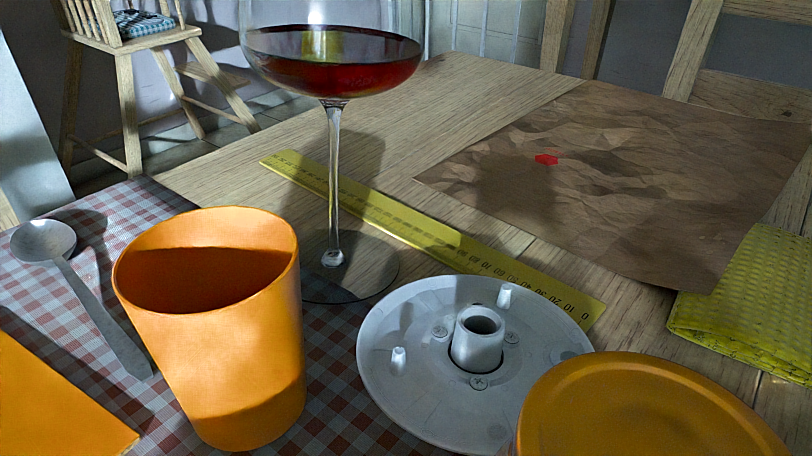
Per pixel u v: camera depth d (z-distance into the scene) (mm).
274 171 450
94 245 365
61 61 1719
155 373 275
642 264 344
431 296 295
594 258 352
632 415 123
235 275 251
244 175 446
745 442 118
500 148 484
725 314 290
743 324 282
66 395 258
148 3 1871
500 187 428
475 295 299
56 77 1725
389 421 252
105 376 273
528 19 2589
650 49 2137
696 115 546
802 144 483
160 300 229
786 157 469
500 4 2642
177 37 1525
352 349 288
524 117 540
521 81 632
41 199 1420
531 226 383
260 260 246
